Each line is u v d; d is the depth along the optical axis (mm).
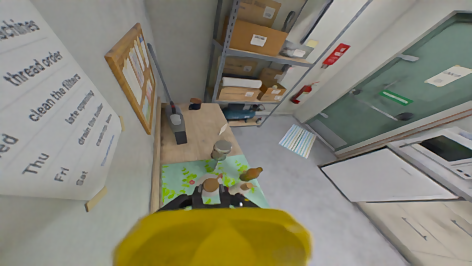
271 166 1716
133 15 519
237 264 53
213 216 65
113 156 248
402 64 1520
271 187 1492
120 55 299
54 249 124
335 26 1360
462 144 995
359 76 1795
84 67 195
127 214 279
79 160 163
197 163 672
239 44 979
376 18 1386
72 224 146
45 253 116
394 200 1211
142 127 467
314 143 2294
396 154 1181
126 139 317
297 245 57
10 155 98
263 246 57
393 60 1560
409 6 1353
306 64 1263
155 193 478
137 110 394
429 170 1018
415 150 1196
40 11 136
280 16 1161
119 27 354
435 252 1054
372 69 1671
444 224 1004
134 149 363
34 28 126
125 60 339
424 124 1360
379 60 1607
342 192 1651
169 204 158
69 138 152
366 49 1703
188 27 1077
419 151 1198
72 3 185
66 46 165
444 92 1301
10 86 102
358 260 1151
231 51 979
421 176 1057
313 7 1158
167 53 1215
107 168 220
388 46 1529
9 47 105
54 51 145
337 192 1634
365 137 1891
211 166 676
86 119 183
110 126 245
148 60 673
